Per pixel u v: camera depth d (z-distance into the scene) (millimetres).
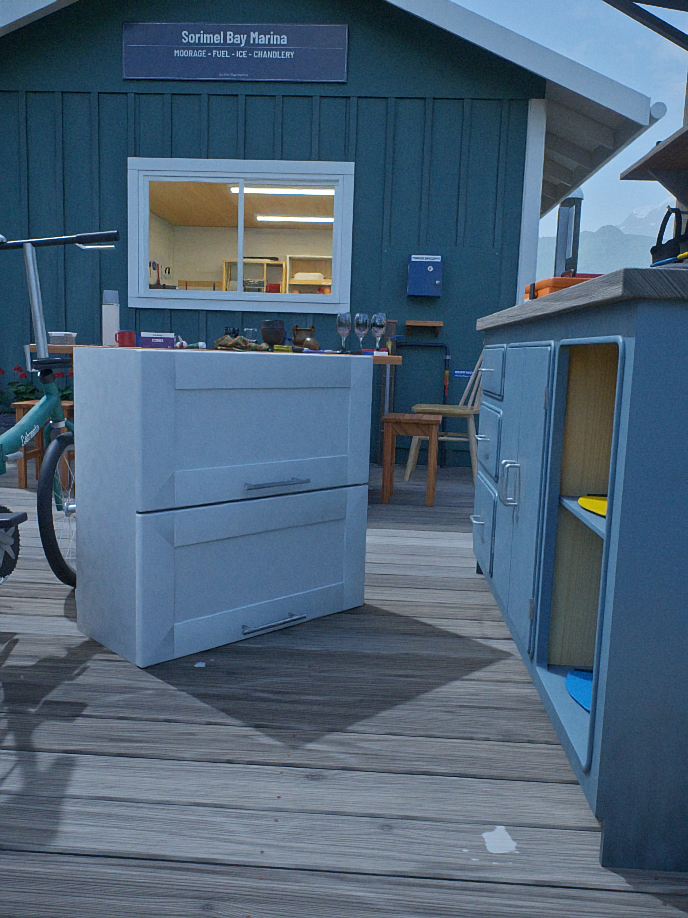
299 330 4121
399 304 5290
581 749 1289
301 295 5368
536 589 1651
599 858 1205
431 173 5182
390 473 4236
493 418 2332
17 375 5522
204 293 5374
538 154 5095
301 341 4108
